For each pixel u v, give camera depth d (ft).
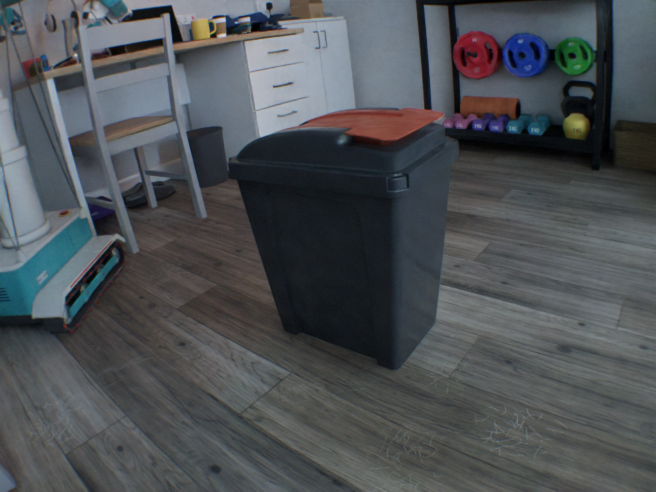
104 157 4.975
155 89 7.725
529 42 6.759
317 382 3.030
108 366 3.396
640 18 5.914
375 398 2.819
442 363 3.031
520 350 3.008
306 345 3.427
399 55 9.227
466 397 2.698
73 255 4.484
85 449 2.572
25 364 3.471
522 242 4.461
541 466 2.107
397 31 9.016
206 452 2.533
